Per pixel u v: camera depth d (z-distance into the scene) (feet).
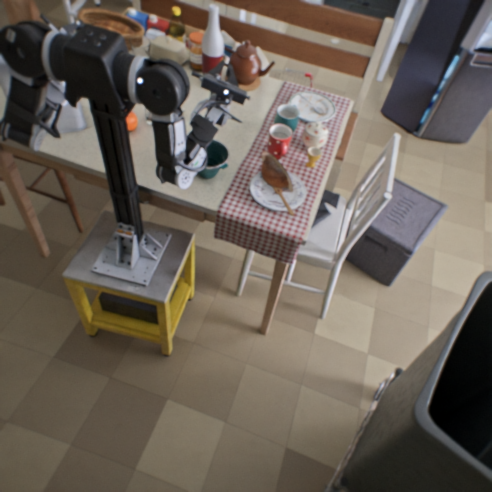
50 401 5.581
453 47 8.309
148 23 7.102
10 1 9.373
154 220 7.499
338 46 11.733
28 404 5.543
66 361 5.889
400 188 7.155
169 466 5.273
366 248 6.912
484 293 3.969
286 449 5.513
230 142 5.137
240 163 4.936
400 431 3.470
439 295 7.192
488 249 7.916
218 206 4.498
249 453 5.440
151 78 3.172
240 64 5.577
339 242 5.761
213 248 7.269
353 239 5.116
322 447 5.577
